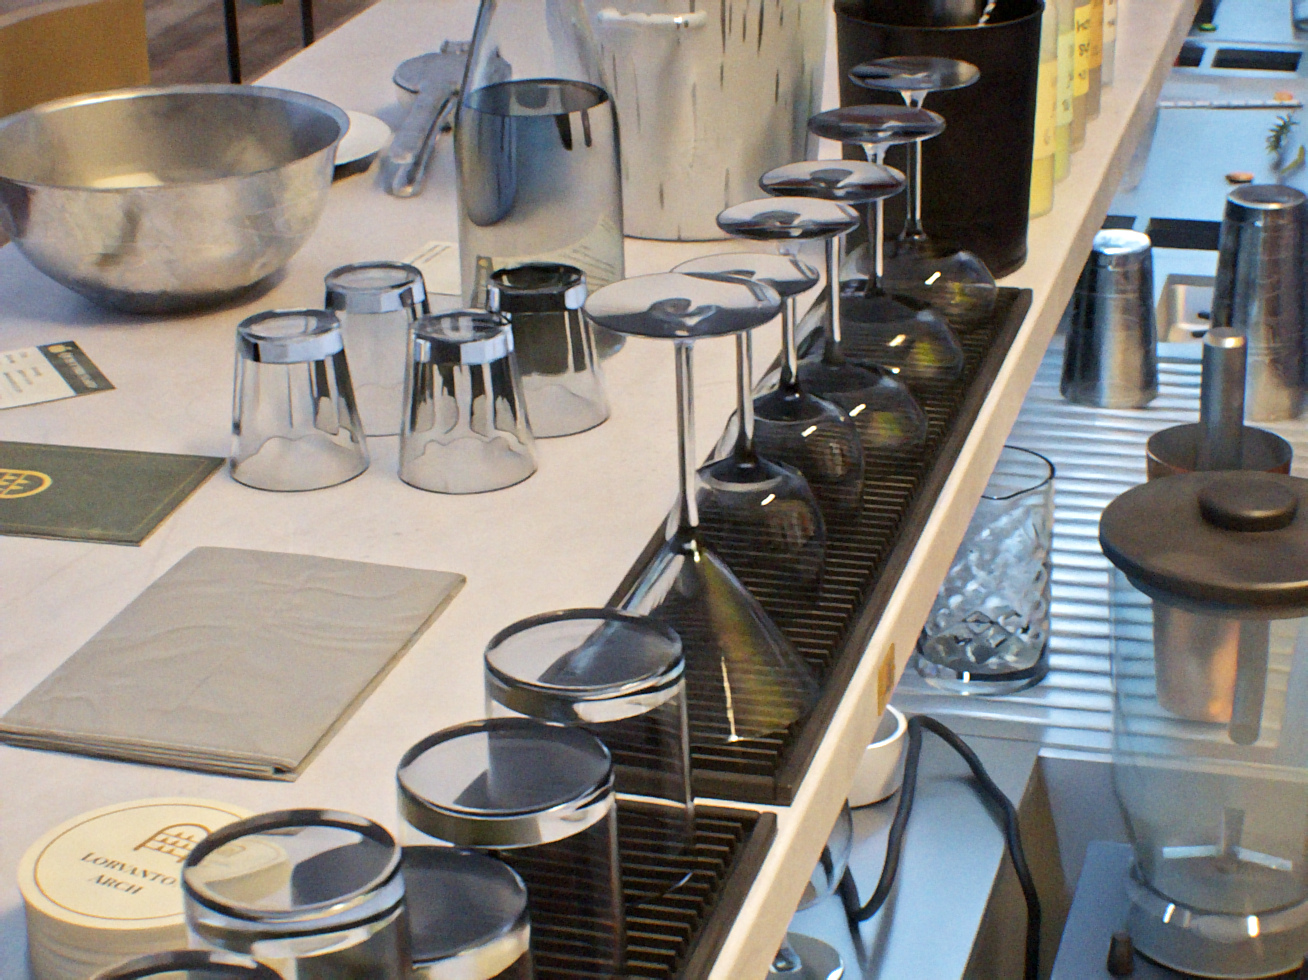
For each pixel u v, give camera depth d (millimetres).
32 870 1048
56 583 1368
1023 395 1655
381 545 1400
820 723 1197
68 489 1467
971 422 1513
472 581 1359
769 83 1788
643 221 1822
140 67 2952
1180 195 2982
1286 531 1545
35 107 1798
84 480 1477
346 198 1930
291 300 1740
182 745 1197
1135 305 2380
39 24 2869
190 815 1083
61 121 1807
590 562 1375
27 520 1431
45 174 1797
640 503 1440
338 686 1243
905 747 1861
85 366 1639
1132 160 3138
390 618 1305
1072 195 1896
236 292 1724
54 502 1452
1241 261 2336
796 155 1826
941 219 1713
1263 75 3365
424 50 2295
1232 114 3259
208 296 1709
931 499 1413
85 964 1022
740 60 1772
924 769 1833
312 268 1795
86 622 1328
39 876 1044
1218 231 2865
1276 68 3478
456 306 1722
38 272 1802
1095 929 1671
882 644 1291
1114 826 1858
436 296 1740
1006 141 1706
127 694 1241
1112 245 2380
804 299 1718
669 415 1549
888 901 1686
